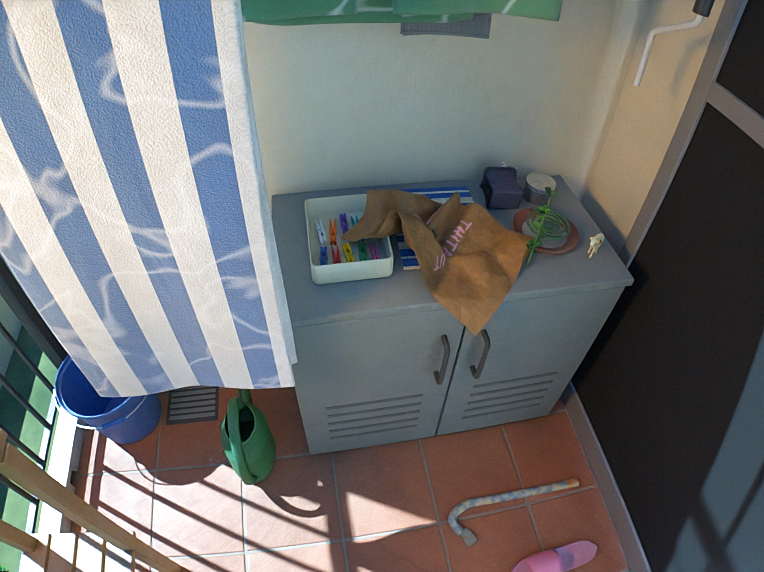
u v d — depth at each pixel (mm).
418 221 870
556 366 1128
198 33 406
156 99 444
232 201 557
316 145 985
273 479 1233
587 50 908
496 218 1021
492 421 1297
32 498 986
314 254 921
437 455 1298
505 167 1029
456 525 1145
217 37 413
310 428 1132
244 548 1106
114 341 700
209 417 1345
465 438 1334
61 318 643
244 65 465
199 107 462
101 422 1117
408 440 1329
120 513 1133
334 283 875
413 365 999
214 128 483
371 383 1023
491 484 1242
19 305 1054
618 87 986
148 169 502
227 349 757
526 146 1078
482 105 979
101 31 380
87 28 374
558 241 970
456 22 718
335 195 1055
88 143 465
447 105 966
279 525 1150
